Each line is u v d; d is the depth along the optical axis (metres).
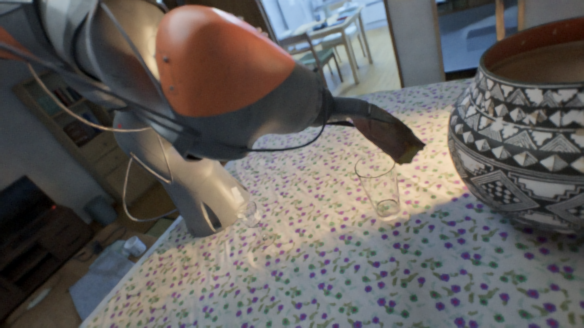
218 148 0.318
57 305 1.584
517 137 0.410
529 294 0.459
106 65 0.333
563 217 0.403
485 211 0.607
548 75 0.597
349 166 0.911
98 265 1.718
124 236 1.902
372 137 0.546
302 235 0.755
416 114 0.997
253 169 1.129
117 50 0.332
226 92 0.278
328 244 0.700
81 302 1.518
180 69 0.265
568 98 0.360
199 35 0.256
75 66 0.352
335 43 3.756
